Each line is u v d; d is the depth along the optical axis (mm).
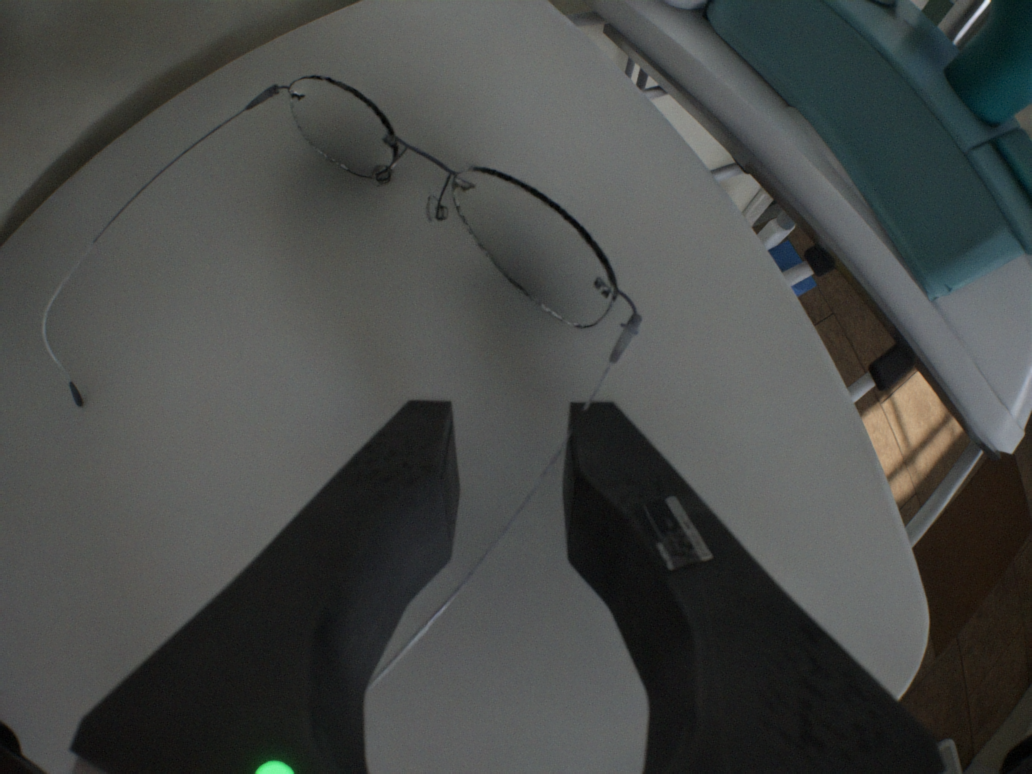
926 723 793
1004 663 806
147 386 116
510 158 130
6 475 108
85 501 108
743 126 139
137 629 100
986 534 909
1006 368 102
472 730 97
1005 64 55
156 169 134
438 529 80
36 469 109
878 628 100
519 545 108
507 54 142
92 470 110
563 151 131
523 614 104
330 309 120
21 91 106
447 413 87
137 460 111
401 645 102
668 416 114
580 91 137
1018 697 762
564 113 135
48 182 161
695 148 527
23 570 101
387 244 124
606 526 72
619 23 155
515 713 98
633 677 100
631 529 65
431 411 88
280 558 57
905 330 131
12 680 89
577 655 102
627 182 129
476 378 116
